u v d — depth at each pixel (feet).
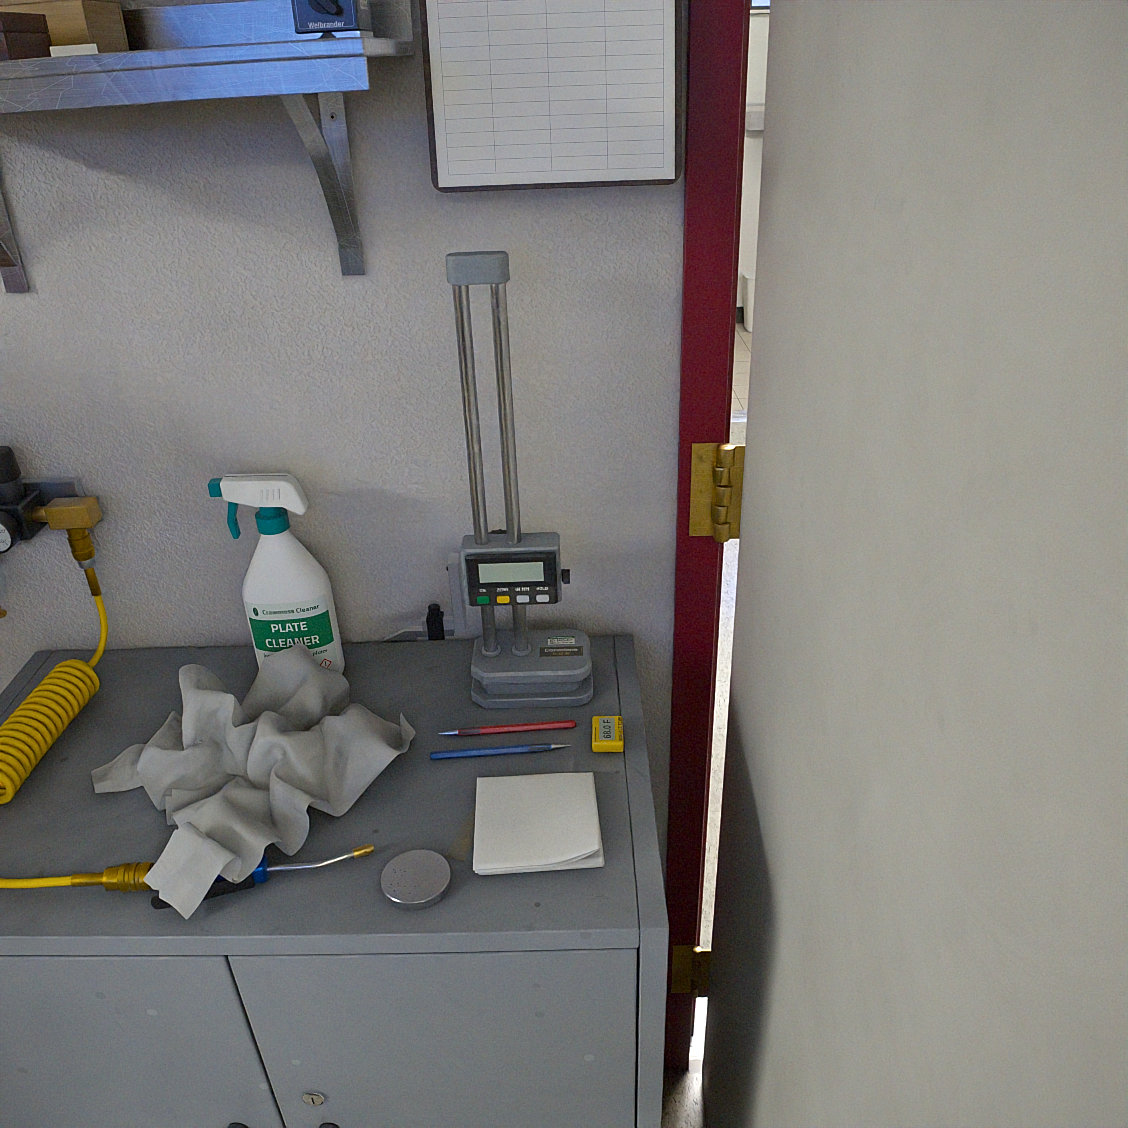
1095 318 0.936
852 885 1.922
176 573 3.656
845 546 1.957
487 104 2.707
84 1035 2.737
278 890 2.656
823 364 2.122
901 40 1.510
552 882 2.655
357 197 2.984
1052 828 1.044
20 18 2.228
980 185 1.215
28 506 3.353
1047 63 1.015
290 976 2.596
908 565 1.549
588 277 3.113
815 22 2.104
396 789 3.013
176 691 3.517
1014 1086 1.136
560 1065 2.802
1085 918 0.968
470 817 2.893
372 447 3.404
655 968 2.582
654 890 2.617
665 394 3.312
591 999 2.647
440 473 3.455
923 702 1.482
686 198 2.956
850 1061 1.933
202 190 2.967
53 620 3.760
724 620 9.258
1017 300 1.116
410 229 3.034
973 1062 1.269
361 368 3.260
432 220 3.021
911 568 1.534
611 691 3.435
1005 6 1.114
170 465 3.433
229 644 3.819
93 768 3.141
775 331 2.699
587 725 3.268
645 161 2.762
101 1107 2.925
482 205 2.999
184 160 2.922
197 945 2.533
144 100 2.099
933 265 1.400
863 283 1.781
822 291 2.115
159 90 2.089
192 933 2.528
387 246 3.059
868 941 1.802
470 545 3.182
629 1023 2.703
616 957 2.558
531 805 2.885
